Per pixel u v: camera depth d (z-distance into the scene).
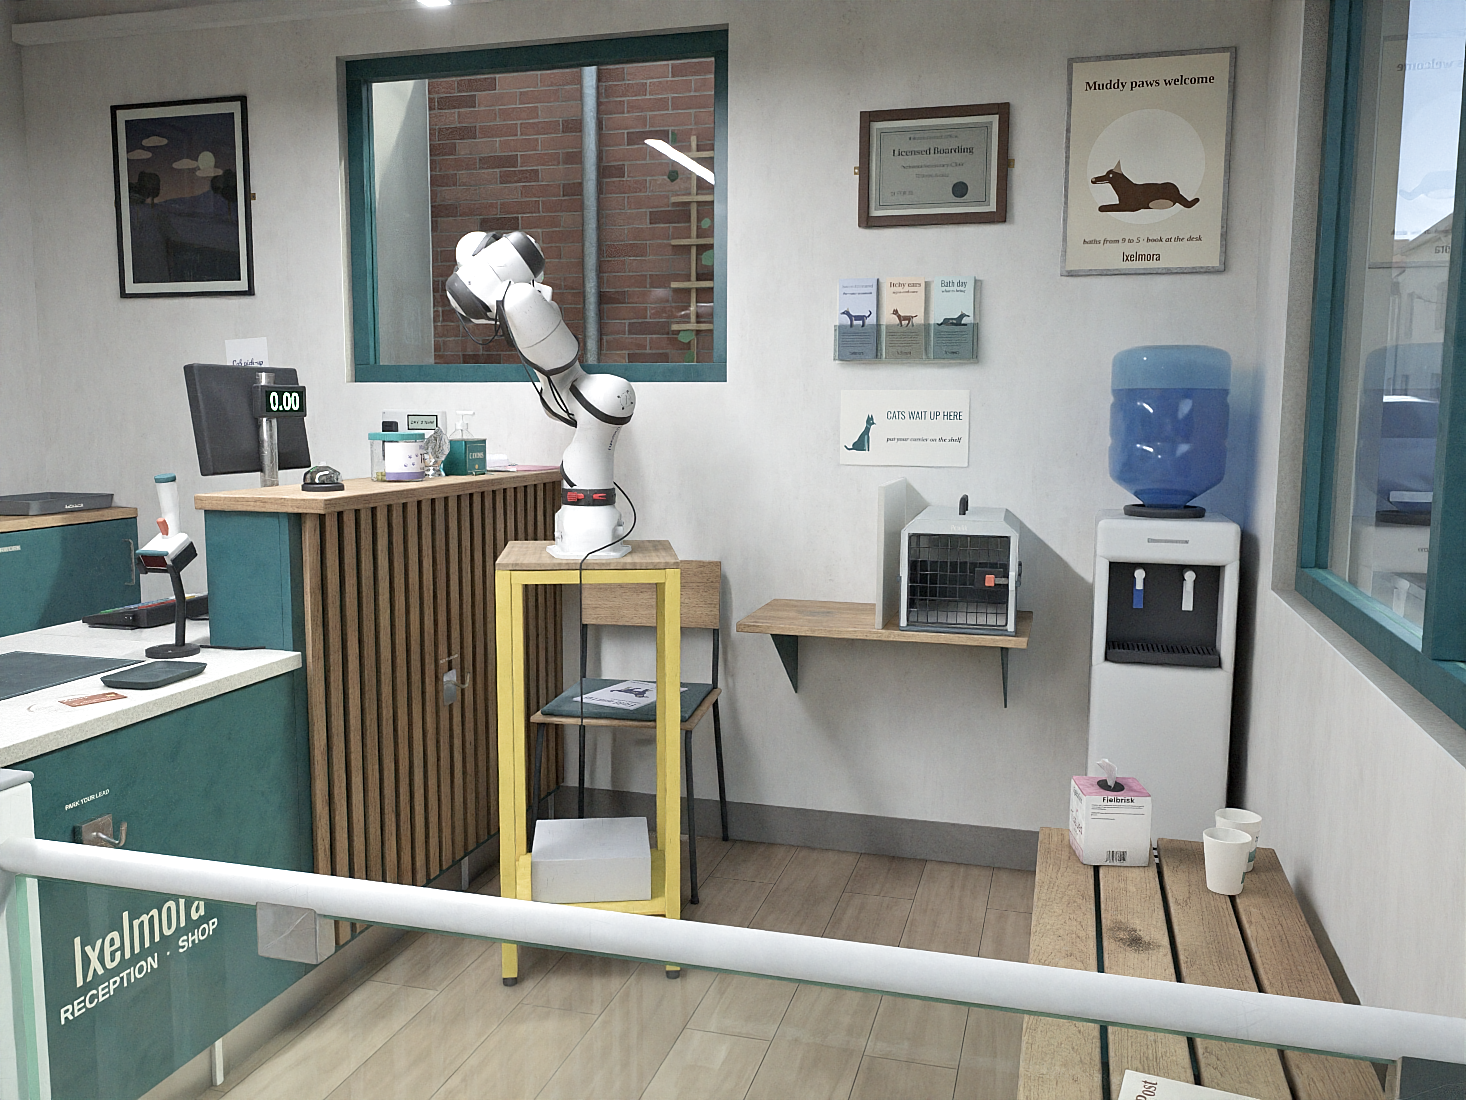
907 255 3.175
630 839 2.772
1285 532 2.583
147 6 3.717
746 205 3.277
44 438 4.004
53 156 3.872
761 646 3.403
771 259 3.275
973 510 3.078
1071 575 3.151
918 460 3.221
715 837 3.498
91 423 3.945
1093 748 2.859
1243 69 2.911
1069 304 3.078
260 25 3.618
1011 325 3.123
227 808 2.177
